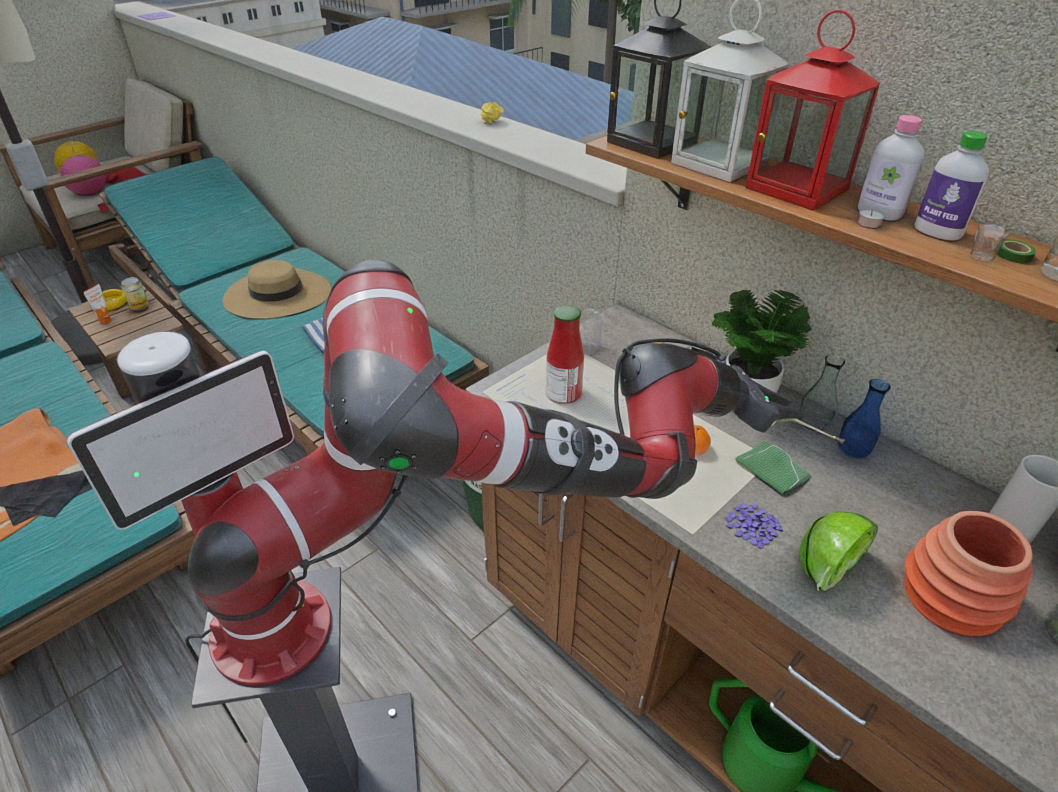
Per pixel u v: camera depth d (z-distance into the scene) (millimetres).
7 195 3615
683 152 1251
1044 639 1029
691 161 1247
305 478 963
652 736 1711
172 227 2874
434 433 628
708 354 1018
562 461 725
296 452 2511
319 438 2085
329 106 2414
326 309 724
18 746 1678
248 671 1125
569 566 1568
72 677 1825
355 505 984
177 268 2754
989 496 1259
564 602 1668
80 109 3669
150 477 865
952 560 1000
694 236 1524
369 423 605
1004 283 938
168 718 1742
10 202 3639
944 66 1033
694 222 1507
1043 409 1147
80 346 2941
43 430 2018
